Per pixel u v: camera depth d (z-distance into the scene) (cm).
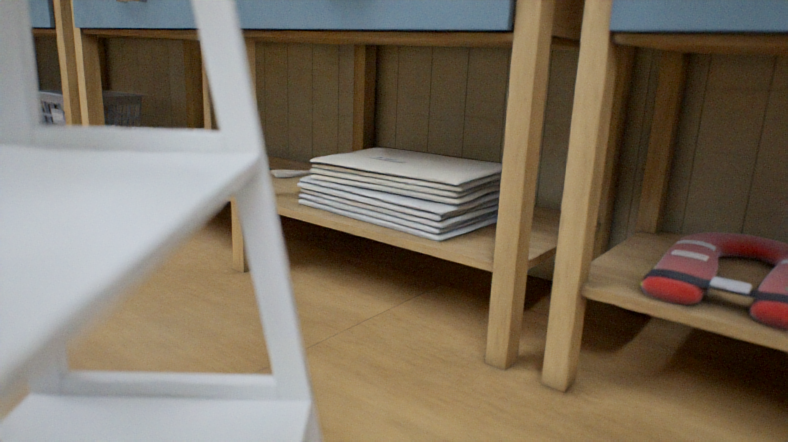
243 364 125.0
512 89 114.0
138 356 126.5
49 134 71.7
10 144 71.9
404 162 160.1
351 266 186.1
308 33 144.7
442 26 118.7
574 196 110.4
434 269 186.4
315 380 120.0
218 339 135.4
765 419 112.9
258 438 73.3
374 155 168.9
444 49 189.5
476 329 145.8
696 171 151.4
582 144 107.7
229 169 62.7
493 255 130.4
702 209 152.2
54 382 80.2
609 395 118.9
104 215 43.7
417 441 102.1
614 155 156.5
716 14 89.8
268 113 245.3
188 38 219.7
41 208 44.9
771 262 129.1
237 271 177.8
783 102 137.6
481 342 139.2
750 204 145.5
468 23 115.1
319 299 159.9
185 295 158.9
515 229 119.1
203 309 150.8
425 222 140.1
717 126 146.7
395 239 141.1
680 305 106.9
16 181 53.3
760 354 138.9
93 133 71.8
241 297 159.1
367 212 151.9
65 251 35.7
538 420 109.6
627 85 154.0
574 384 122.5
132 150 71.8
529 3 108.9
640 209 154.4
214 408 79.1
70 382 80.3
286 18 144.4
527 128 113.6
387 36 130.7
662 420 111.2
